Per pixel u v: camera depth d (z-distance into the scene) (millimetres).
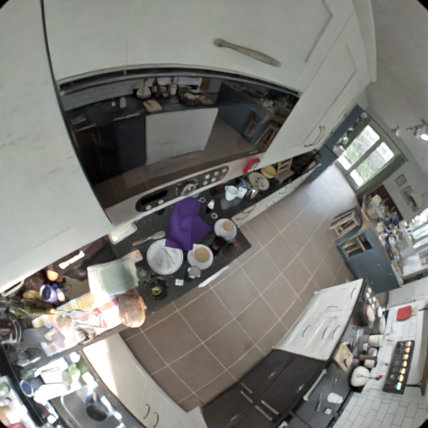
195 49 152
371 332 911
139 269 702
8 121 68
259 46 183
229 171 566
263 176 1420
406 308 770
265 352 1430
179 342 1310
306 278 2082
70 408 257
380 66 534
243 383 1053
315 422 398
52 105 101
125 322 573
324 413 439
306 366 832
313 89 379
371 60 301
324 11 120
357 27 151
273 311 1726
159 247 874
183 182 445
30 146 111
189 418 735
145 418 402
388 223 1860
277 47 195
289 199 2797
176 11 90
